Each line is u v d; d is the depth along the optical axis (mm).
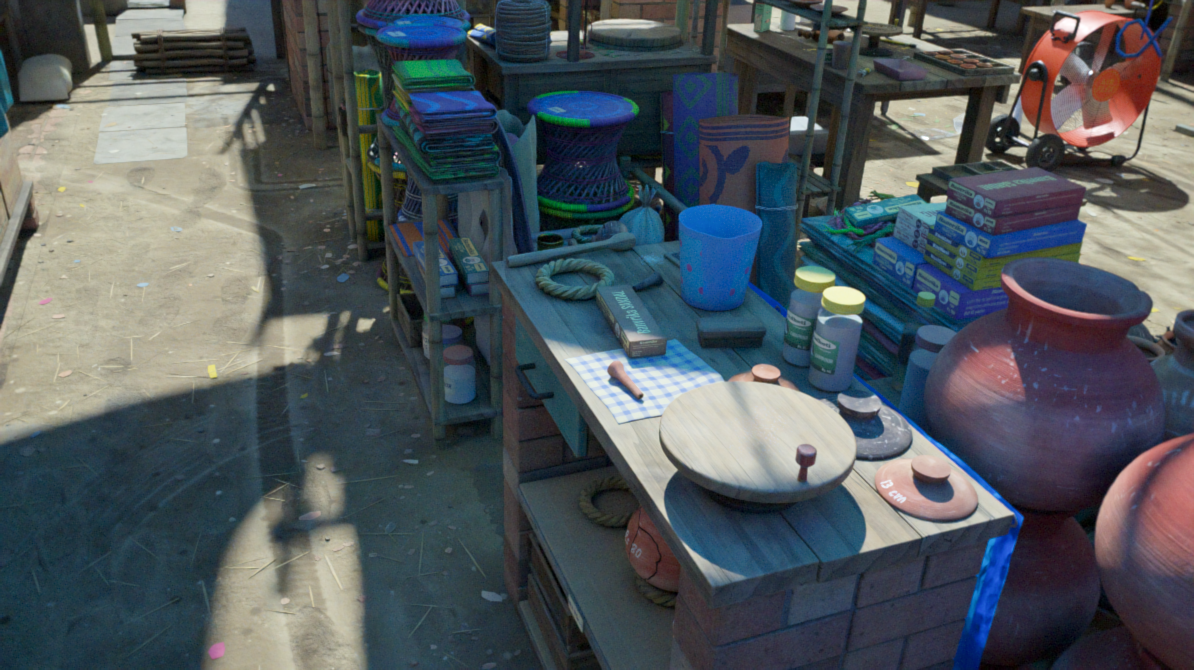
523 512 1984
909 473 1284
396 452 2677
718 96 3203
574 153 3413
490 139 2346
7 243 3385
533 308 1708
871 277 2270
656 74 3492
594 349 1587
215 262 3712
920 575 1257
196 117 5341
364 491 2521
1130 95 5181
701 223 1770
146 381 2950
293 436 2725
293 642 2063
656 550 1622
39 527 2351
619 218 3333
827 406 1313
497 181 2394
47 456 2603
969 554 1276
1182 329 1673
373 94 3588
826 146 4549
